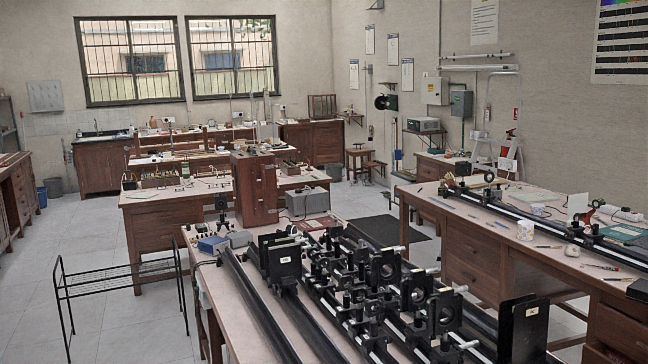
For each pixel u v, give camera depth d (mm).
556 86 4008
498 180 3634
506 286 2631
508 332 1307
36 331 3554
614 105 3528
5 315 3815
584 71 3735
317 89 8711
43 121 7380
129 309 3824
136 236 3948
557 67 3975
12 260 4961
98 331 3517
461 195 3168
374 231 5342
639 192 3423
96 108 7591
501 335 1299
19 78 7170
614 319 1980
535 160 4326
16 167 5743
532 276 2733
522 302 1304
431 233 5212
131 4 7457
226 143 6152
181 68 7977
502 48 4557
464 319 1680
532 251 2372
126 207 3850
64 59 7311
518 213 2704
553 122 4082
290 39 8370
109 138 7546
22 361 3186
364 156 7863
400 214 3700
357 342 1554
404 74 6329
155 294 4063
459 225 2988
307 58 8536
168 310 3781
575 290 2853
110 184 7299
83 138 7423
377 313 1473
